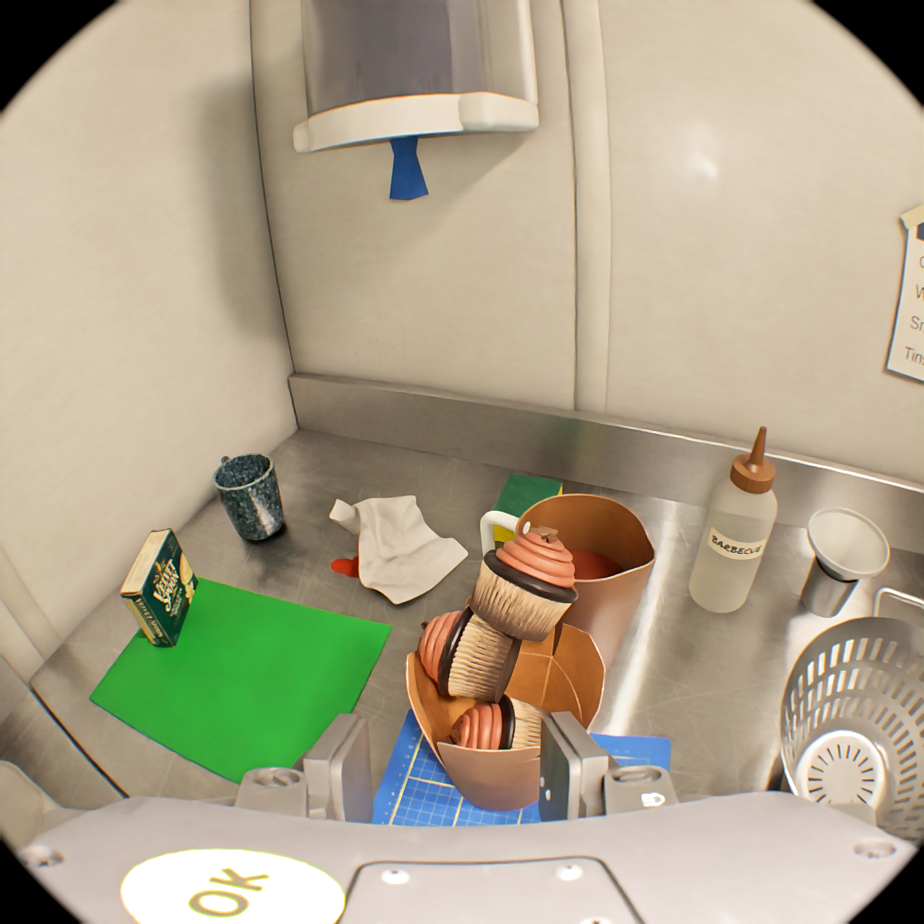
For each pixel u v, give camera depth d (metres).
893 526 0.546
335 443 0.875
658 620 0.532
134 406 0.606
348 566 0.634
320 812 0.081
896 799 0.264
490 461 0.790
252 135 0.648
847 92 0.325
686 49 0.390
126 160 0.473
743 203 0.471
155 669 0.499
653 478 0.688
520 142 0.540
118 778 0.379
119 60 0.383
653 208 0.523
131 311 0.565
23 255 0.390
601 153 0.508
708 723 0.421
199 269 0.650
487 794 0.333
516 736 0.311
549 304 0.647
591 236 0.572
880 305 0.447
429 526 0.688
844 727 0.356
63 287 0.458
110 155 0.448
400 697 0.481
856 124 0.344
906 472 0.525
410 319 0.744
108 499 0.589
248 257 0.730
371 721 0.459
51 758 0.378
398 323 0.756
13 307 0.399
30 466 0.467
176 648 0.526
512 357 0.711
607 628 0.423
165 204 0.558
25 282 0.405
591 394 0.688
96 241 0.481
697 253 0.530
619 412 0.688
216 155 0.604
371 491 0.759
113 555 0.606
